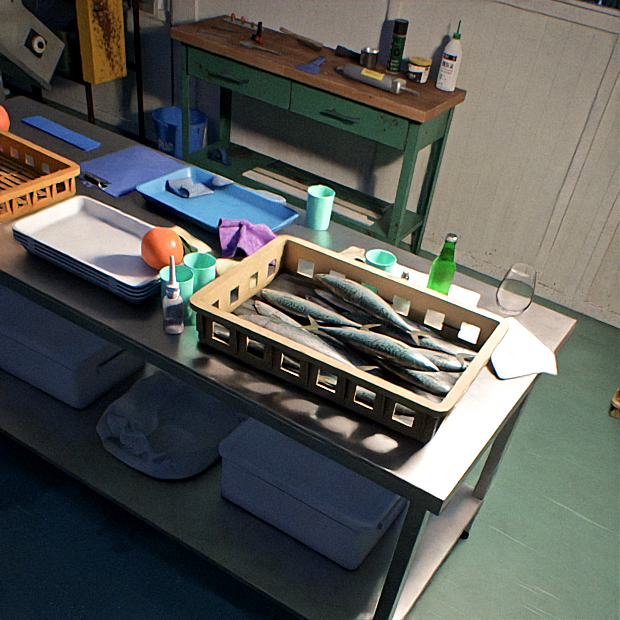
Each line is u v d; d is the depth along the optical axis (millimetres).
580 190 3232
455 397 1374
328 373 1515
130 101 4349
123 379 2460
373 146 3632
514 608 2223
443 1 3107
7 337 2302
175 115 4097
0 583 2079
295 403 1472
